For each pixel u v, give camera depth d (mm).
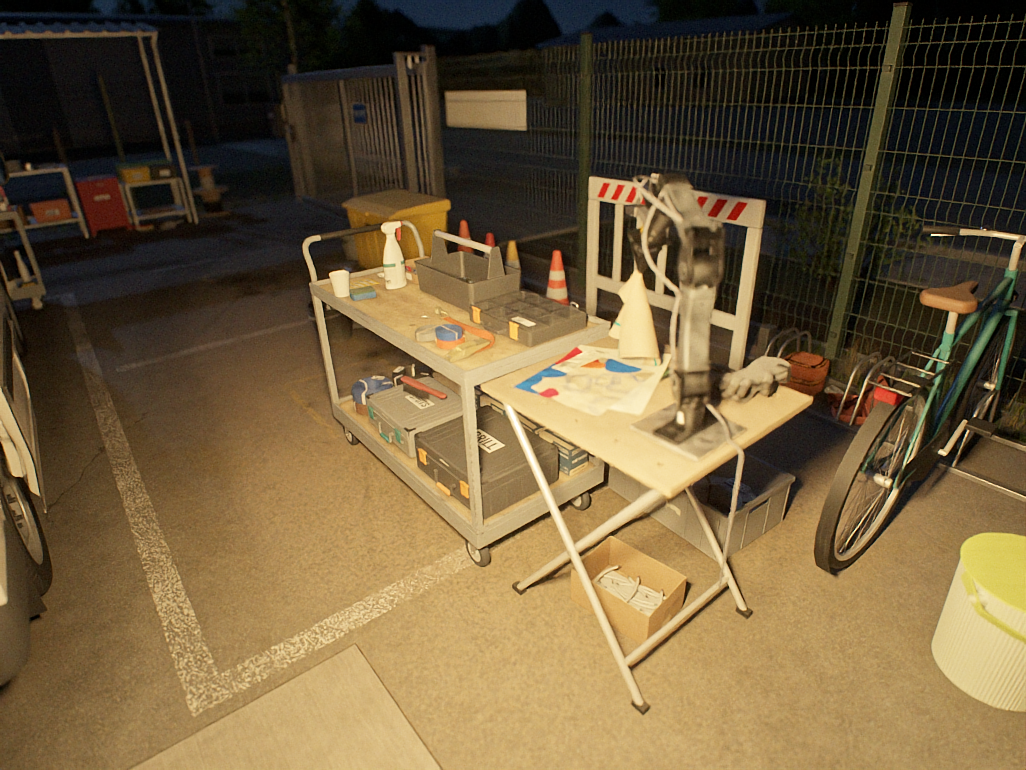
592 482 2320
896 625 1883
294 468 2781
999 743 1526
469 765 1540
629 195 3663
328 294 2445
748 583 2069
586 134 4506
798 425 2985
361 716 1670
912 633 1852
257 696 1732
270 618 1992
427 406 2547
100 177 7688
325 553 2268
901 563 2122
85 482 2721
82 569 2215
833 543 1875
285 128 8537
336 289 2439
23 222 7152
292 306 4842
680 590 1917
